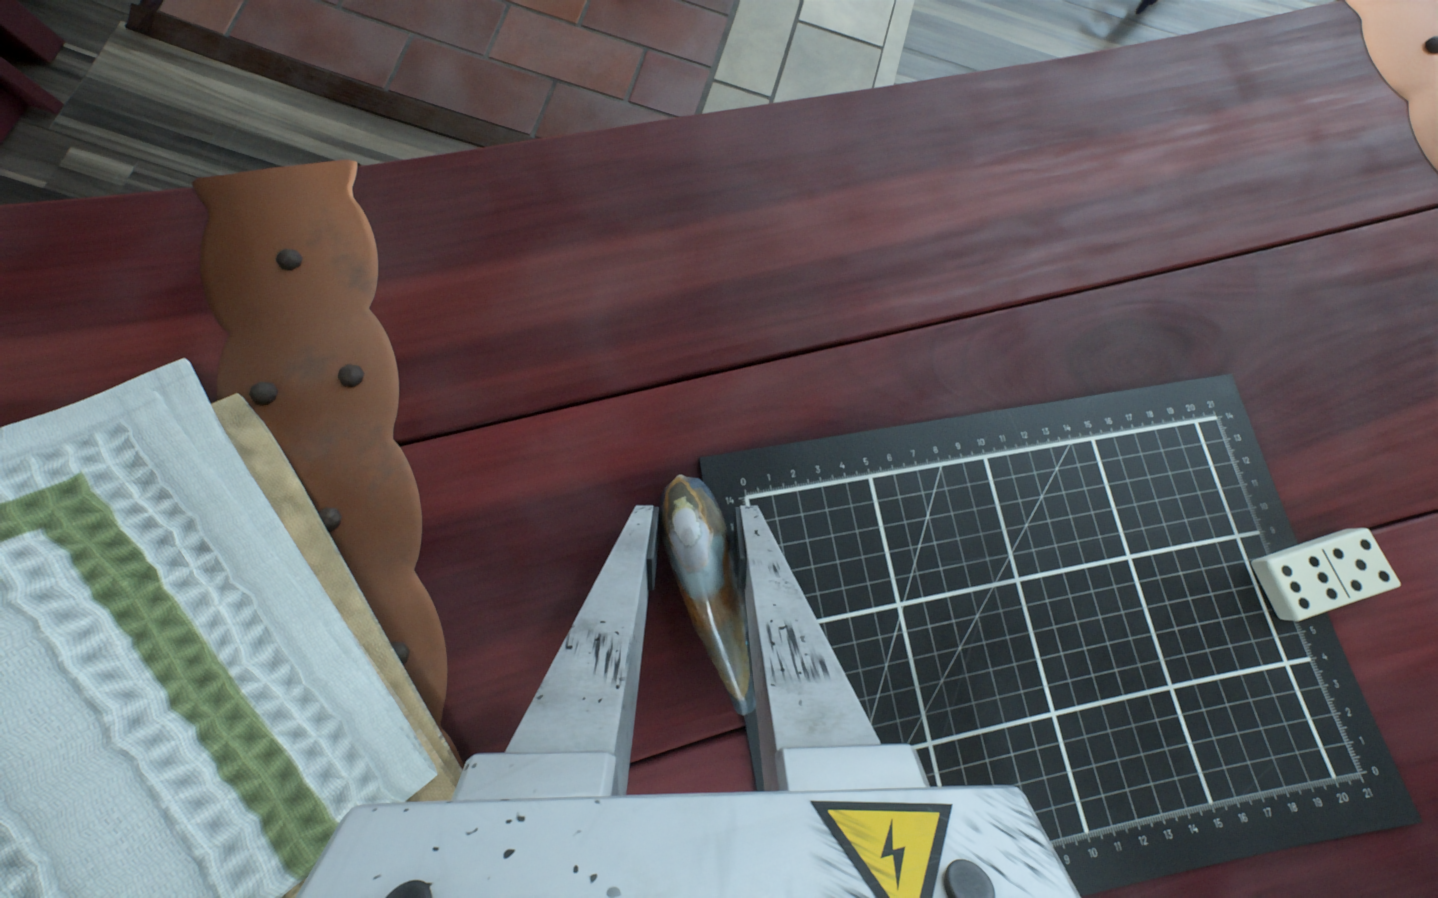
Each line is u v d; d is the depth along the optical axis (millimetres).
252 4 818
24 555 172
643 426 229
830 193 261
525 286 237
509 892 75
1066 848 210
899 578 225
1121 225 274
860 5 932
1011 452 241
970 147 274
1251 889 216
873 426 239
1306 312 274
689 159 257
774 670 133
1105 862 211
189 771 164
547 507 219
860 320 249
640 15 884
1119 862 211
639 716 207
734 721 210
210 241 226
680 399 233
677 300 242
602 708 121
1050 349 256
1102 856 211
